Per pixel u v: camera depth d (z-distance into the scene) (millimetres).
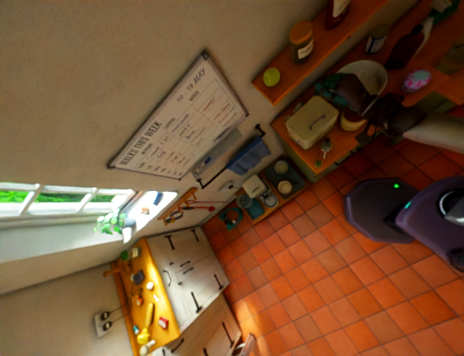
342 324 1480
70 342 1082
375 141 1560
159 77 521
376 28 825
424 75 739
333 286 1546
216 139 920
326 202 1665
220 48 552
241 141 1105
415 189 1213
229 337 1692
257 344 1761
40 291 1123
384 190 1287
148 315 1264
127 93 507
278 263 1781
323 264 1604
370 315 1410
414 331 1287
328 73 995
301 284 1661
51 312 1101
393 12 897
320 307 1568
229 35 535
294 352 1608
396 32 975
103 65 426
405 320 1316
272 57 697
